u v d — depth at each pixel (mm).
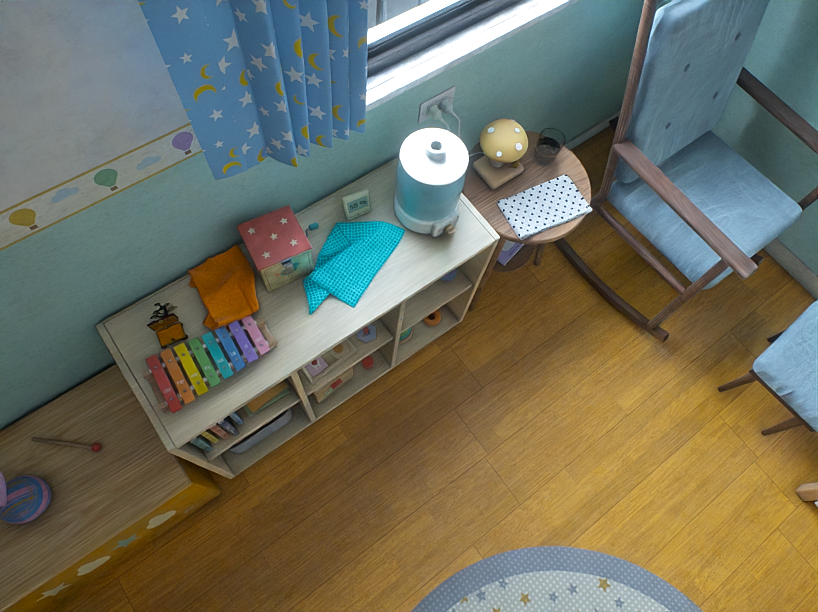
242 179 1250
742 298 2234
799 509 1938
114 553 1550
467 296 1855
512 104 1778
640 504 1903
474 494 1874
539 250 2098
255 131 956
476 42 1351
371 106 1269
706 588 1820
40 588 1378
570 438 1970
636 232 2313
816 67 1818
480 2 1356
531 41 1545
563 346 2099
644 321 2063
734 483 1954
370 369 1949
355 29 863
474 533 1828
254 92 879
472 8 1346
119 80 877
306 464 1870
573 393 2033
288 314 1364
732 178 1905
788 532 1906
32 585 1301
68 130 891
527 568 1799
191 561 1737
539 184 1686
